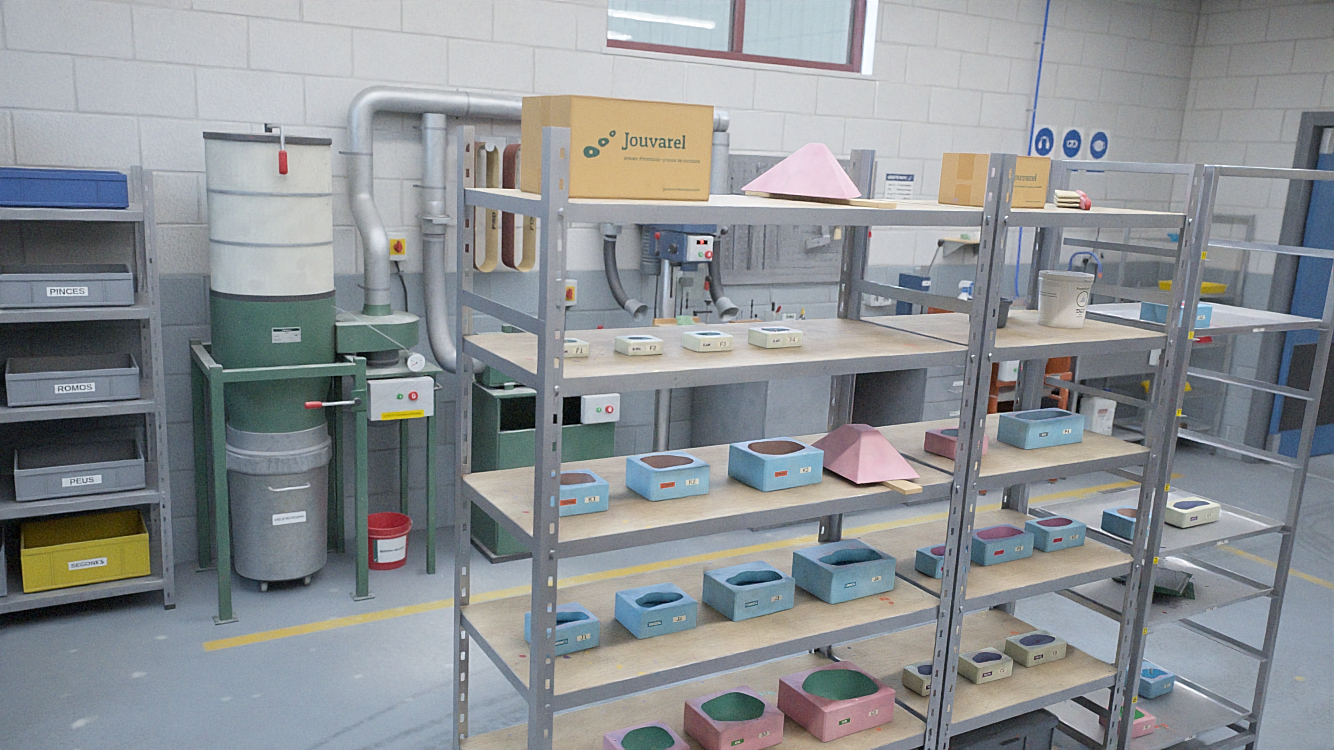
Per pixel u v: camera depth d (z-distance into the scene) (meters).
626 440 5.374
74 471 3.774
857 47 5.706
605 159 1.902
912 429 2.810
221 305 3.845
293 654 3.680
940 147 6.027
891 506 5.578
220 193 3.768
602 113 1.880
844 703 2.452
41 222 3.907
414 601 4.145
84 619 3.873
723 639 2.206
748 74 5.287
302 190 3.809
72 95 3.871
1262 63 6.574
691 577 2.520
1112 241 6.945
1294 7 6.394
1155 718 3.122
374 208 4.302
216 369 3.704
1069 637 4.119
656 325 4.895
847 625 2.302
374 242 4.169
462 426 2.222
